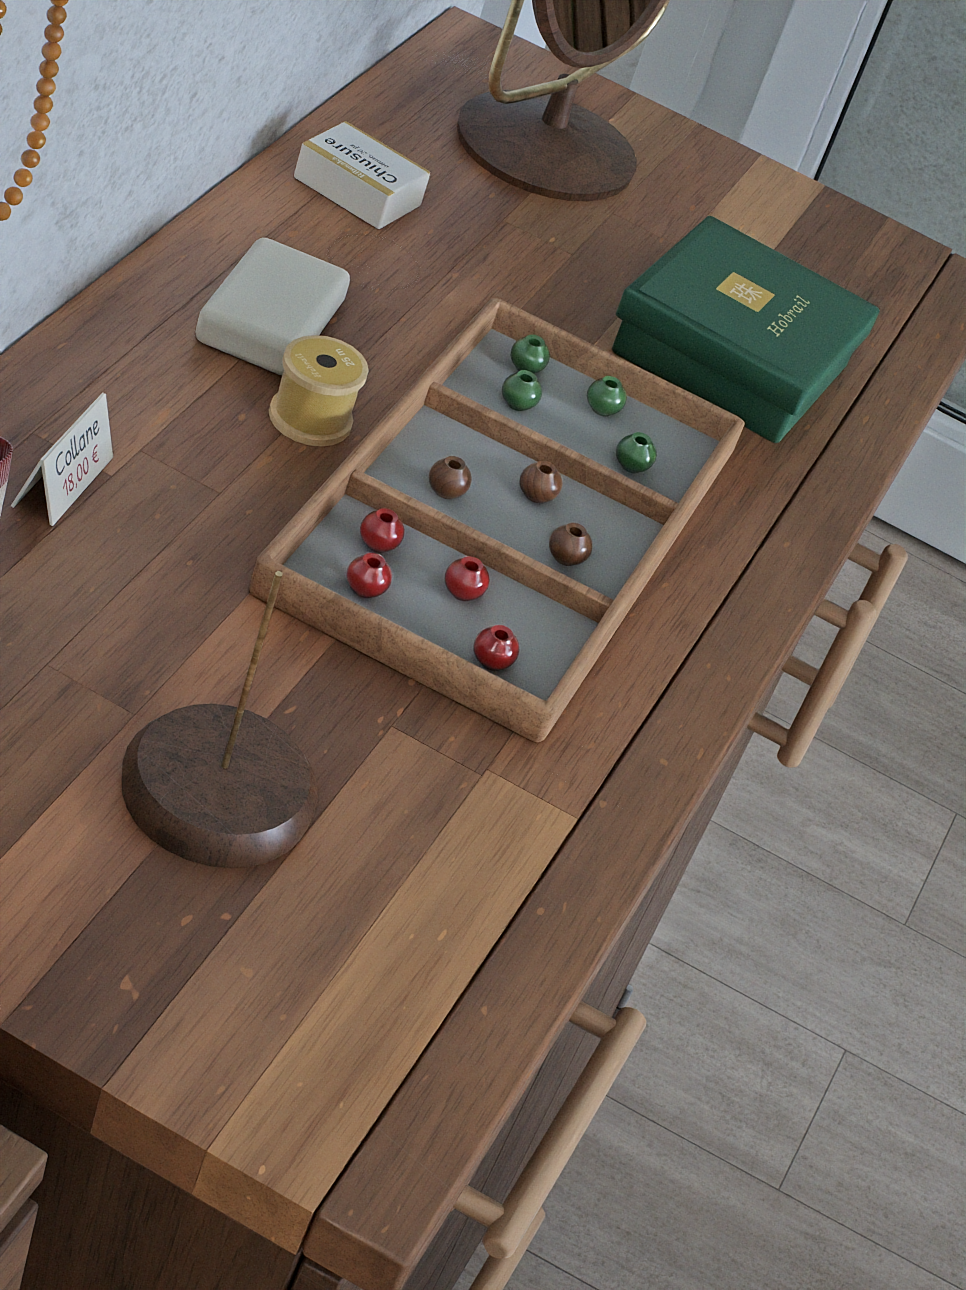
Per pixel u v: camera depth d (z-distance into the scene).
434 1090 0.903
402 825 0.998
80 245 1.178
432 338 1.254
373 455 1.153
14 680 0.998
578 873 1.005
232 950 0.926
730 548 1.192
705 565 1.177
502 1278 1.200
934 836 2.460
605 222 1.384
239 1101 0.875
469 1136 0.891
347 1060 0.902
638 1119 2.092
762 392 1.249
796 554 1.203
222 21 1.198
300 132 1.368
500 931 0.970
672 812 1.046
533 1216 1.030
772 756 2.482
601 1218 2.004
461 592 1.092
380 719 1.039
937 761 2.546
